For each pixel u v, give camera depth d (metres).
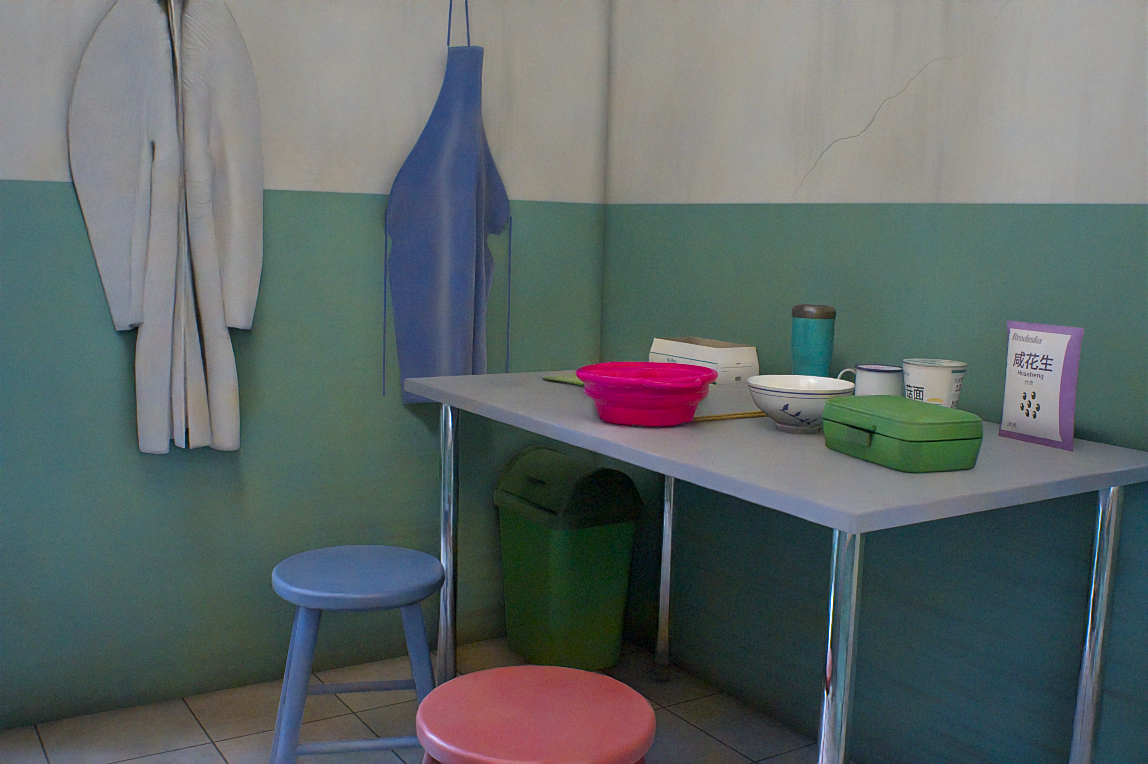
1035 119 1.812
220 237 2.246
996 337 1.896
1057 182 1.785
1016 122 1.843
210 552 2.417
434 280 2.568
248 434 2.430
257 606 2.491
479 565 2.794
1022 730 1.886
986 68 1.885
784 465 1.492
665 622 2.578
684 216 2.588
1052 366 1.658
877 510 1.262
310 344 2.481
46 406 2.197
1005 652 1.909
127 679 2.352
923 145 2.007
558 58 2.731
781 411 1.715
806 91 2.244
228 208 2.226
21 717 2.243
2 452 2.163
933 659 2.042
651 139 2.681
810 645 2.310
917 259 2.030
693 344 2.331
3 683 2.216
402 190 2.539
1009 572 1.896
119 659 2.338
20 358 2.159
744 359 2.303
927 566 2.045
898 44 2.041
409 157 2.525
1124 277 1.695
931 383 1.776
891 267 2.082
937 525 2.021
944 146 1.968
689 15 2.538
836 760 1.362
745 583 2.472
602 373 1.885
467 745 1.267
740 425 1.797
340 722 2.331
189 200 2.187
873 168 2.108
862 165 2.131
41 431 2.197
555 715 1.361
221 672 2.464
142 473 2.316
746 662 2.481
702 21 2.501
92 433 2.251
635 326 2.770
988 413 1.918
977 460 1.564
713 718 2.409
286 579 1.839
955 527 1.988
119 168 2.197
